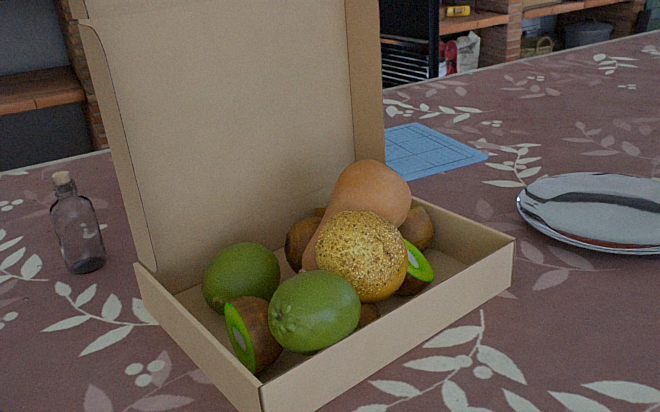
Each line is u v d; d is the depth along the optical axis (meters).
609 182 0.660
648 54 1.183
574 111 0.911
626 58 1.167
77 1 0.391
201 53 0.484
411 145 0.824
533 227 0.571
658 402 0.386
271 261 0.496
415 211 0.539
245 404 0.389
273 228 0.586
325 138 0.593
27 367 0.464
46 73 2.698
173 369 0.449
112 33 0.437
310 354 0.397
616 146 0.775
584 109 0.916
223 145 0.523
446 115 0.939
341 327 0.391
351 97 0.597
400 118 0.941
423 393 0.408
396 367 0.433
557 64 1.154
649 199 0.625
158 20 0.455
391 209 0.487
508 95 1.009
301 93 0.558
